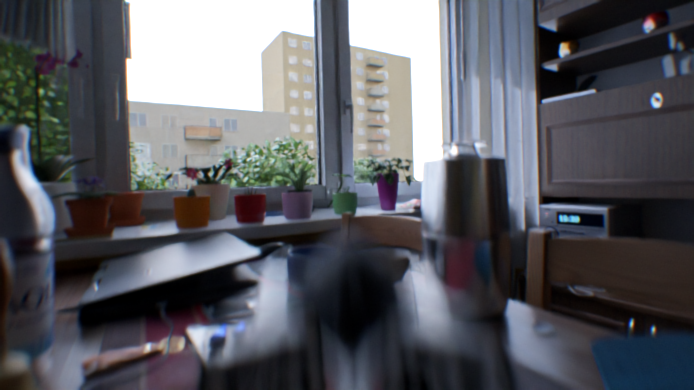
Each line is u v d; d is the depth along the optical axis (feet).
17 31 2.215
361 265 0.266
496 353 0.172
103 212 2.891
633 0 4.503
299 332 0.195
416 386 0.187
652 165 4.080
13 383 0.926
